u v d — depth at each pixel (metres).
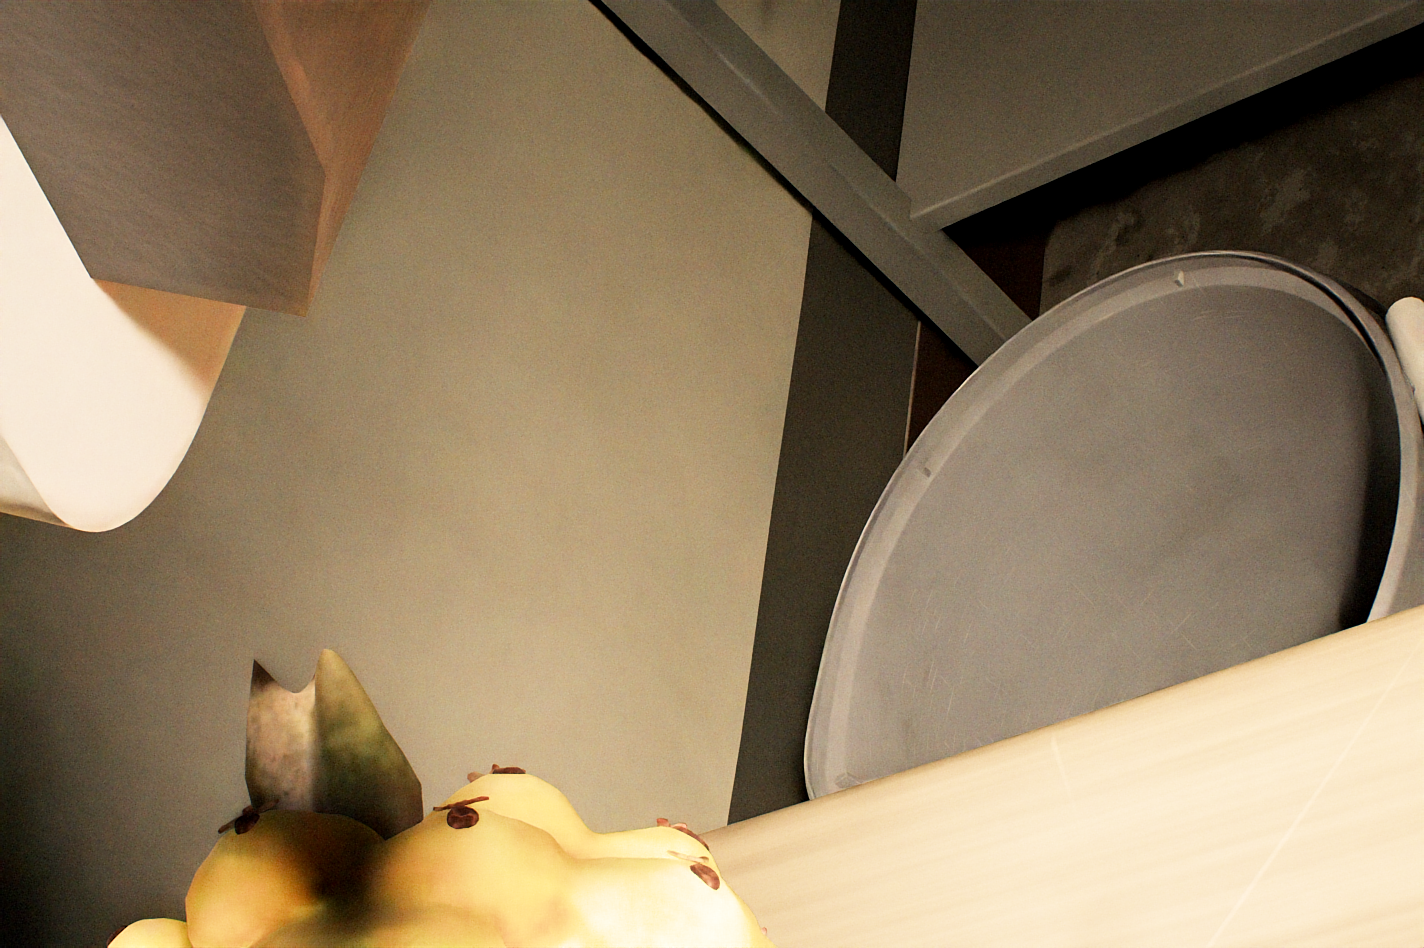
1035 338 1.296
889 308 1.596
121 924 1.091
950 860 0.276
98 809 1.097
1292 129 1.648
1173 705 0.267
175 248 0.060
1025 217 1.728
